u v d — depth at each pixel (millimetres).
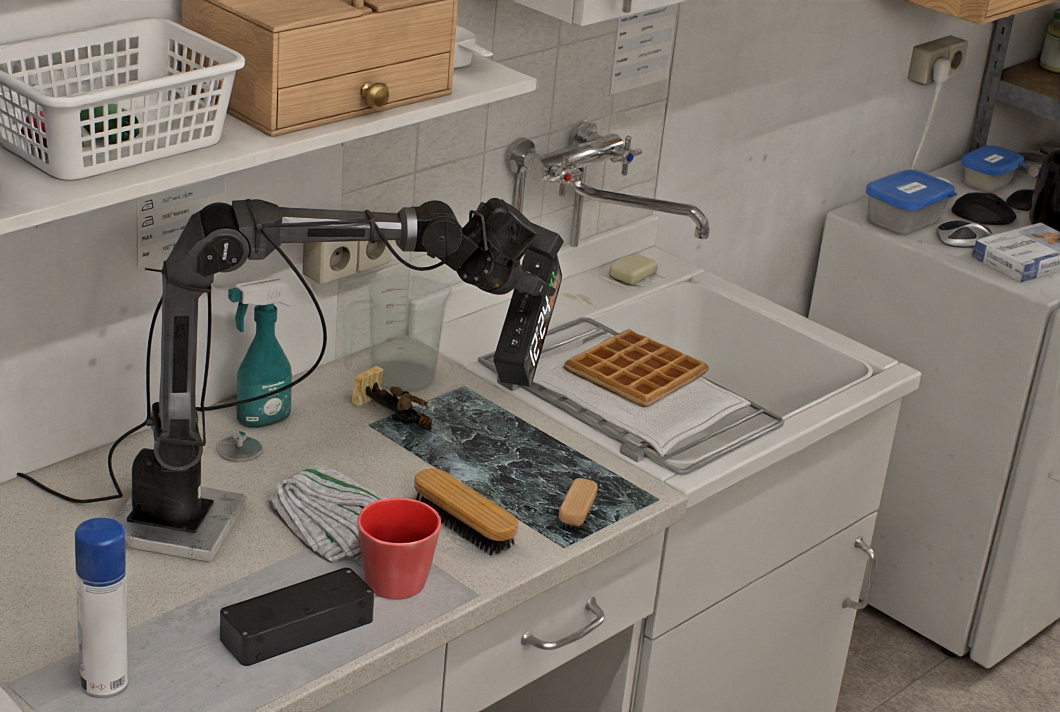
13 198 2062
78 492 2483
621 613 2642
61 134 2076
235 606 2216
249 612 2207
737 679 3013
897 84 3761
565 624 2546
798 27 3425
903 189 3625
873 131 3767
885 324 3653
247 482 2539
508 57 2885
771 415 2810
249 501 2497
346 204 2757
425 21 2382
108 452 2578
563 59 2982
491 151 2946
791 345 3110
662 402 2805
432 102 2437
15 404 2459
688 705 2926
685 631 2821
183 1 2348
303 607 2225
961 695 3707
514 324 2474
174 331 2270
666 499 2587
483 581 2377
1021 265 3444
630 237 3277
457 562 2410
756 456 2715
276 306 2737
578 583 2527
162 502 2386
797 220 3693
